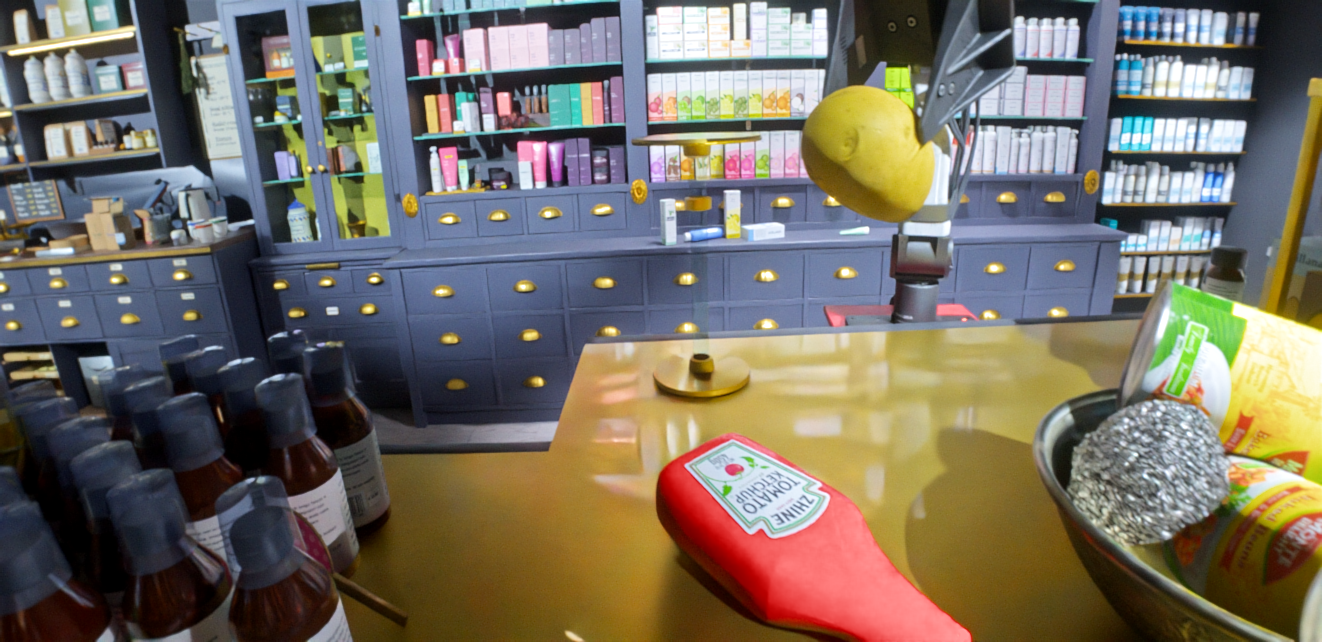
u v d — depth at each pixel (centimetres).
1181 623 20.7
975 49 31.6
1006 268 270.9
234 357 278.3
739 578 30.6
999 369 59.2
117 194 309.3
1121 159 313.6
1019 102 274.8
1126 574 22.5
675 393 57.1
